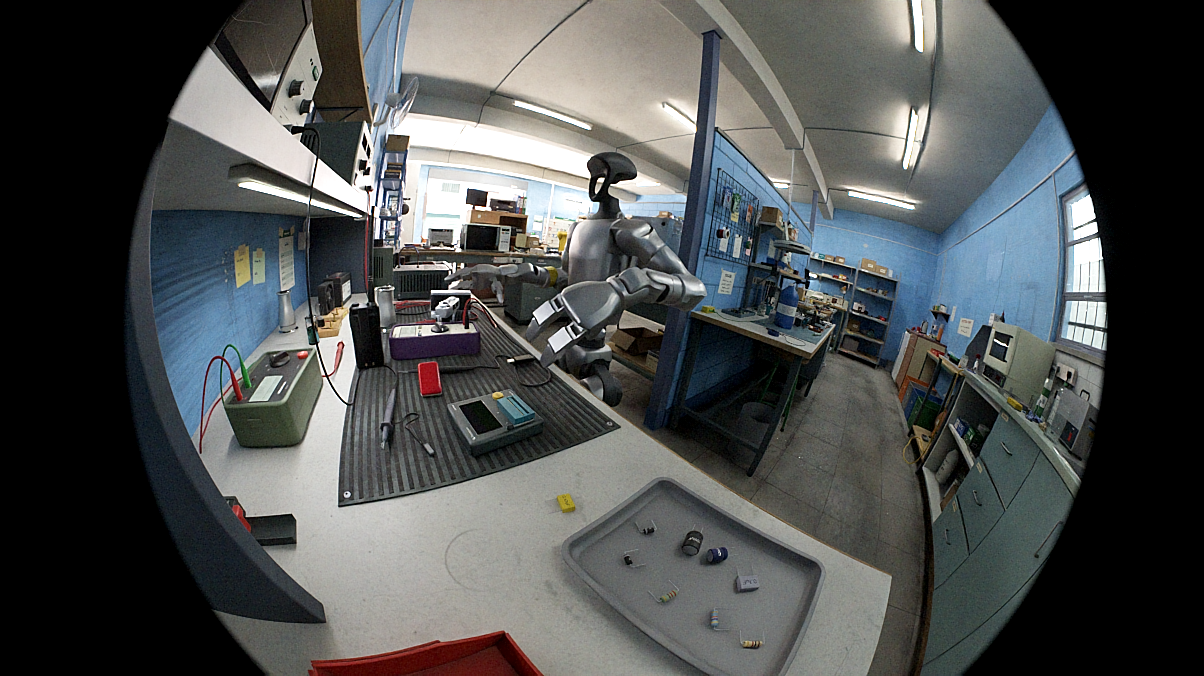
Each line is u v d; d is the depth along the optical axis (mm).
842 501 1054
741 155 1502
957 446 826
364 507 155
